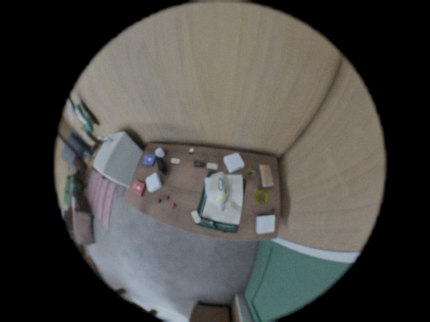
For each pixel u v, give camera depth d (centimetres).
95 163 25.0
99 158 26.7
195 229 31.4
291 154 40.4
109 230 49.9
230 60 15.0
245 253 60.4
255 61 13.8
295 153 36.9
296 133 32.5
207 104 30.1
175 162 44.3
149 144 51.6
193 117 36.2
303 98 18.3
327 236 9.1
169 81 21.0
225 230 31.3
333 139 14.3
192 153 47.6
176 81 21.4
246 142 45.8
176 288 31.4
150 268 41.2
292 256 22.7
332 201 12.7
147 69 14.4
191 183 40.4
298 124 28.2
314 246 11.7
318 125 20.6
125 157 39.4
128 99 23.8
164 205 35.3
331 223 10.0
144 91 22.6
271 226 28.6
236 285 39.5
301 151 32.3
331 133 14.8
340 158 11.8
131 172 45.5
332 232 8.1
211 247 64.4
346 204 7.1
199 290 34.3
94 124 30.7
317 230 14.2
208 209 35.2
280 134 36.1
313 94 14.9
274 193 37.8
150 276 33.4
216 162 45.1
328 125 15.5
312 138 24.9
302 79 12.8
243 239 29.4
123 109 28.2
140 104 28.1
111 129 42.2
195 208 35.5
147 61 11.5
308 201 23.7
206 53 13.2
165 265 48.6
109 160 27.4
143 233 63.6
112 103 21.8
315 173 22.9
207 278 45.4
